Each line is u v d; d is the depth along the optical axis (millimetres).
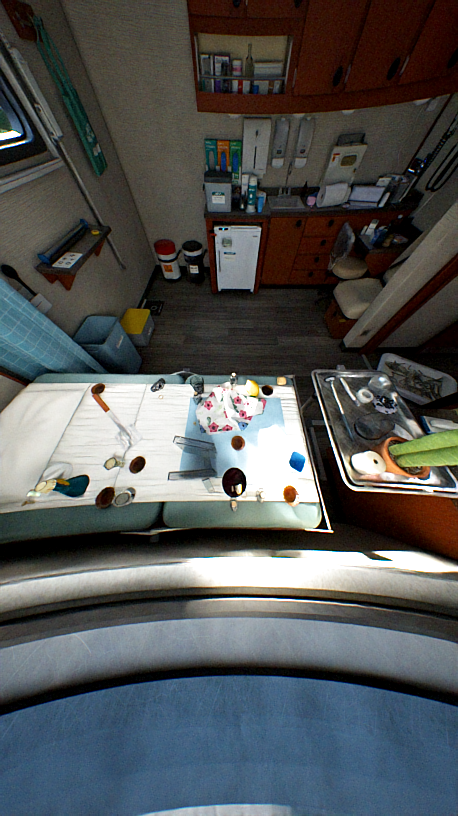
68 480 634
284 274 2575
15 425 745
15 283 1116
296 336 2264
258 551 601
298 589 365
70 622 308
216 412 841
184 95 1835
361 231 2162
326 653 286
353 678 277
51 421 760
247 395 904
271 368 1985
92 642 289
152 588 356
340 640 292
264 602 324
